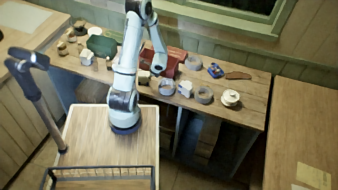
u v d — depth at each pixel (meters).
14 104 1.796
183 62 1.806
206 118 1.924
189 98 1.622
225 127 2.440
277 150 1.426
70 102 2.272
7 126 1.802
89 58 1.710
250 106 1.609
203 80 1.729
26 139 2.024
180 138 2.309
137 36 1.120
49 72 1.887
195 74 1.760
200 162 2.199
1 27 1.896
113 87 1.159
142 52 1.720
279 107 1.617
